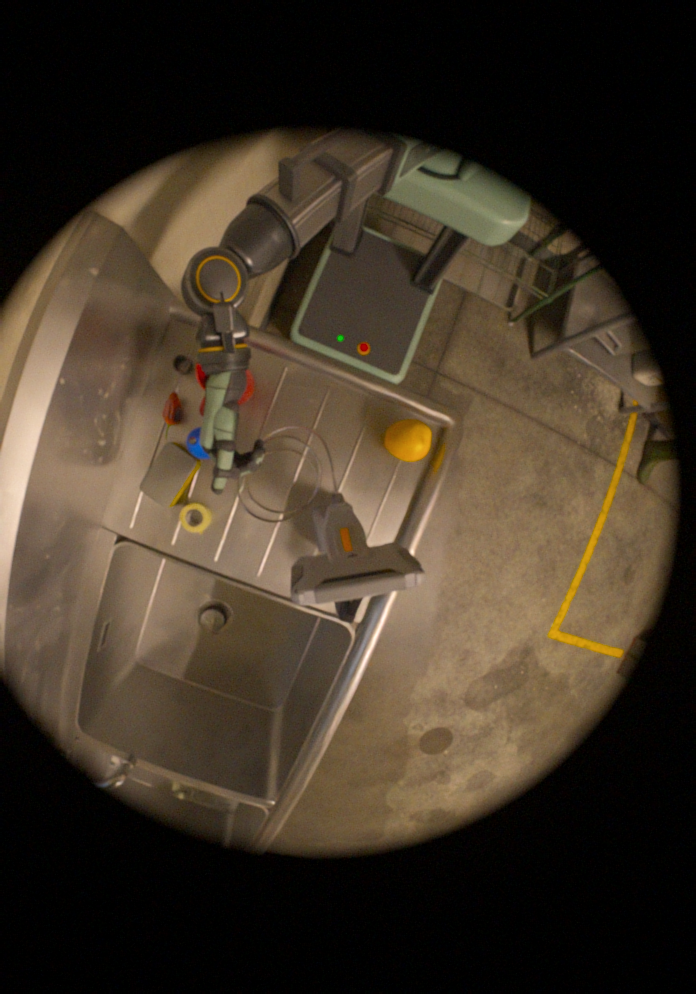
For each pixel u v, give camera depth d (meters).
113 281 0.387
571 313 1.252
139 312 0.473
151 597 0.937
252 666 0.973
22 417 0.349
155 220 0.464
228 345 0.334
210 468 0.602
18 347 0.329
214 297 0.317
